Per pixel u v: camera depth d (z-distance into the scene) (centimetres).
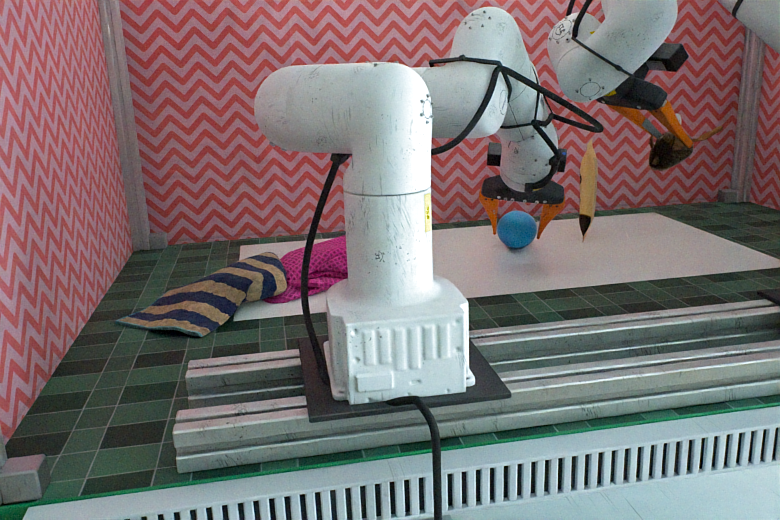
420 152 60.3
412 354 60.0
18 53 78.1
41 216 81.1
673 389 67.2
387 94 58.0
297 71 62.8
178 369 80.1
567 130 144.8
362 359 59.5
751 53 144.9
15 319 70.4
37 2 86.6
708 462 64.1
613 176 149.4
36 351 75.6
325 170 137.9
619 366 67.5
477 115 73.9
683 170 152.0
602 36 85.5
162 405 71.7
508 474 60.6
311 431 61.4
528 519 135.7
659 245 122.3
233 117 132.1
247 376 69.9
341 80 59.7
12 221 71.9
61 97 93.4
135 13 124.4
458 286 104.8
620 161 148.8
